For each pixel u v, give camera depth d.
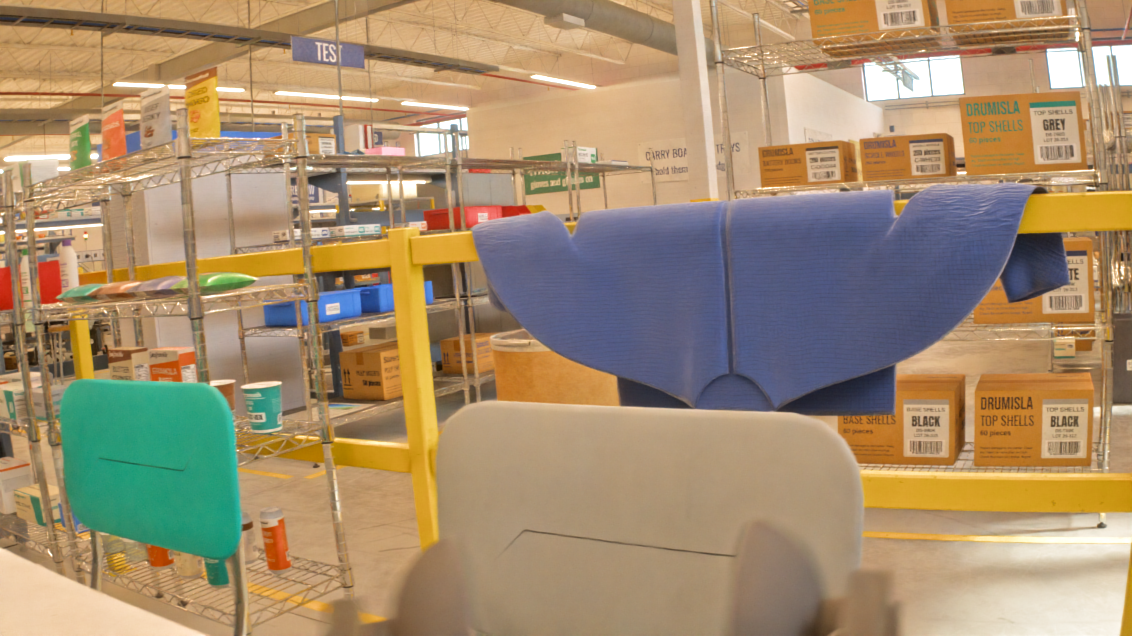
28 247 2.108
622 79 17.457
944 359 5.736
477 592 0.854
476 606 0.856
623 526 0.766
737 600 0.130
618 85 11.161
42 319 2.132
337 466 4.198
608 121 11.295
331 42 7.718
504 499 0.834
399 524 3.253
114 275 2.469
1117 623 1.803
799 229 1.468
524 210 5.921
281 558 2.058
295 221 14.274
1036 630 1.871
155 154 1.880
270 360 5.388
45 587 0.644
